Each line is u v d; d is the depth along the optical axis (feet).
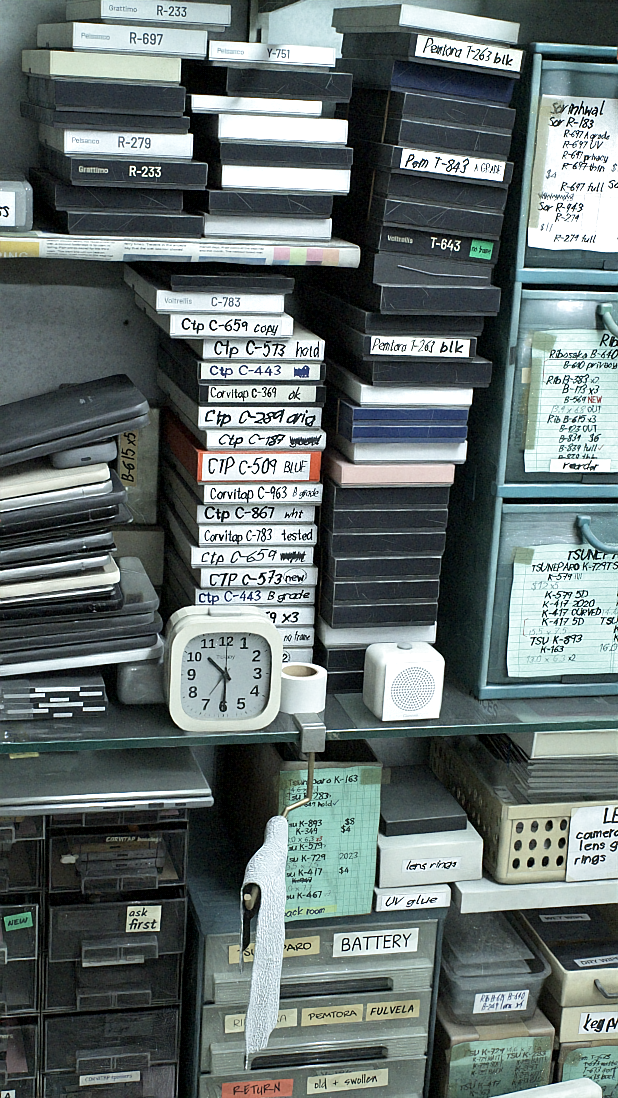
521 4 4.907
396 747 5.451
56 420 4.175
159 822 4.533
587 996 4.837
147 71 4.064
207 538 4.393
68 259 4.798
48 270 4.793
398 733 4.334
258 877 3.909
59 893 4.842
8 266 4.764
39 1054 4.665
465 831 4.712
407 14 4.092
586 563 4.508
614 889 4.731
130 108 4.067
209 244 4.151
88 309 4.848
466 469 4.611
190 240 4.152
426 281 4.256
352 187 4.449
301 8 4.764
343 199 4.506
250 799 4.753
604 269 4.325
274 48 4.125
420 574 4.477
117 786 4.163
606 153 4.221
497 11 4.896
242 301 4.262
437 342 4.275
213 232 4.219
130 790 4.144
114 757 4.334
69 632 4.245
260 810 4.635
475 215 4.224
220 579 4.428
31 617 4.156
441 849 4.643
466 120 4.149
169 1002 4.684
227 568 4.431
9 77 4.630
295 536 4.446
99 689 4.253
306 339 4.343
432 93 4.157
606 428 4.415
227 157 4.156
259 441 4.352
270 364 4.327
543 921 5.208
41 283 4.798
